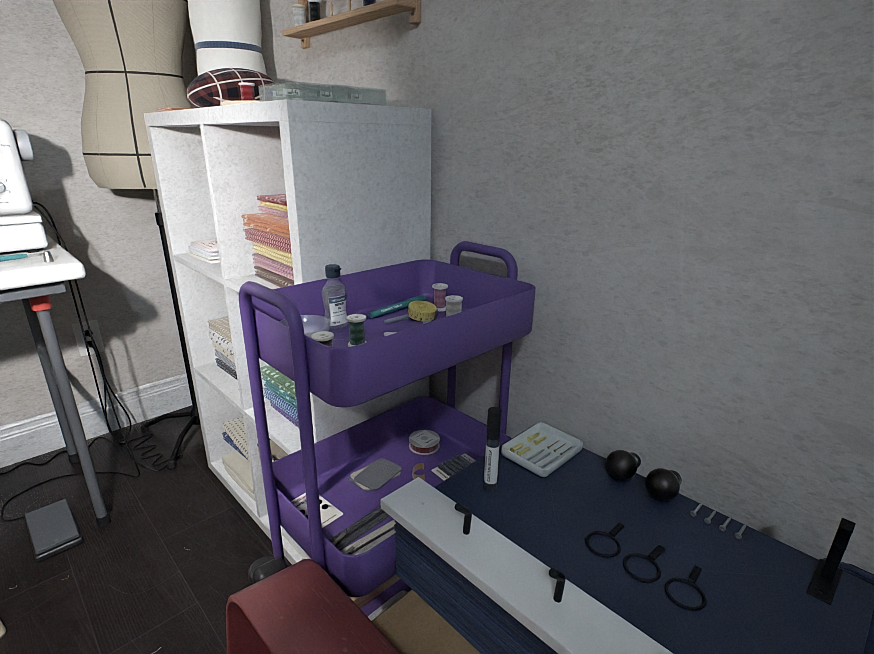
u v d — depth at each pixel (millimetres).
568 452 763
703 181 647
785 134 574
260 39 1225
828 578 560
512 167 857
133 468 1586
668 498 667
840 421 602
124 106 1311
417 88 973
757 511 699
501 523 642
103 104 1309
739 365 670
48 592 1152
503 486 711
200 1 1127
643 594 543
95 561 1238
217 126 1007
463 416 1030
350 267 900
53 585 1170
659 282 721
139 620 1088
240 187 1071
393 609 649
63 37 1425
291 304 584
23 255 1096
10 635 1052
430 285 1002
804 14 537
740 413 684
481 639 586
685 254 686
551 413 926
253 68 1204
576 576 565
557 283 848
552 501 682
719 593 546
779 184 590
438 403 1080
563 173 790
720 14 591
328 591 626
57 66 1433
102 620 1087
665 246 702
